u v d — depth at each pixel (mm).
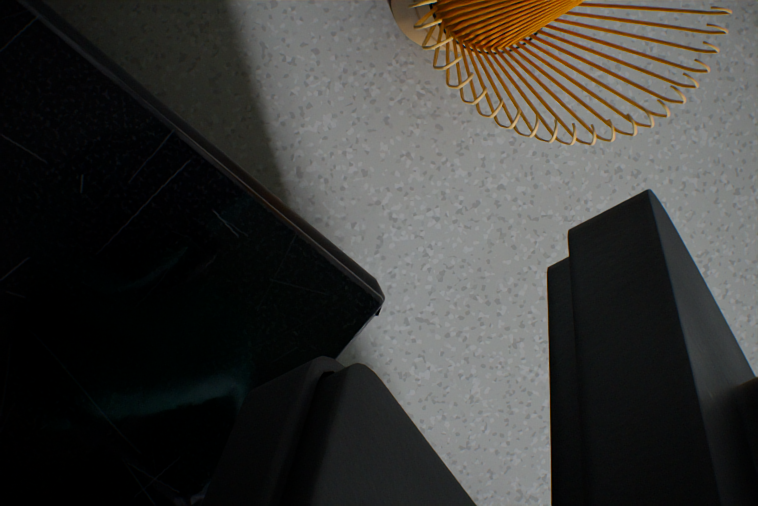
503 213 291
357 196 282
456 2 242
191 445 223
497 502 308
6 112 202
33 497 218
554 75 286
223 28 266
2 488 216
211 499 55
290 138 275
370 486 58
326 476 54
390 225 285
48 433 216
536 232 294
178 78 266
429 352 294
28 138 204
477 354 297
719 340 54
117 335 216
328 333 225
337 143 278
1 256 208
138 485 223
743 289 311
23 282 209
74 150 207
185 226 214
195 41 265
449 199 287
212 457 225
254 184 221
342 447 57
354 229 283
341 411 59
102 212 210
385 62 276
